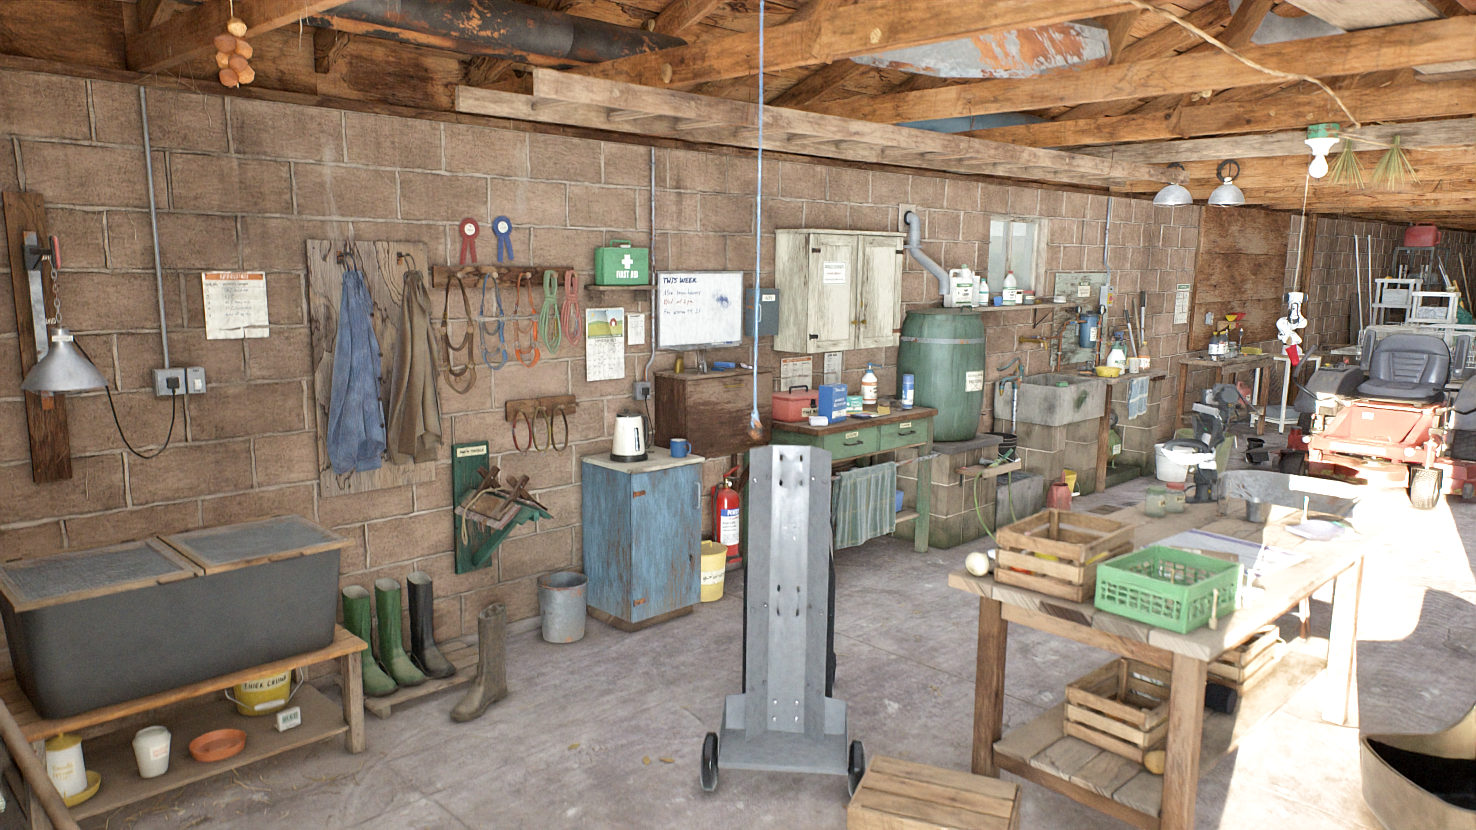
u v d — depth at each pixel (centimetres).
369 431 383.8
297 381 382.3
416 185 405.6
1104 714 342.4
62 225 325.1
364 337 380.2
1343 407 825.1
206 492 364.8
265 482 378.9
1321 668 389.1
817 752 334.0
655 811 320.5
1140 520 384.8
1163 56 623.0
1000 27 243.9
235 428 368.9
